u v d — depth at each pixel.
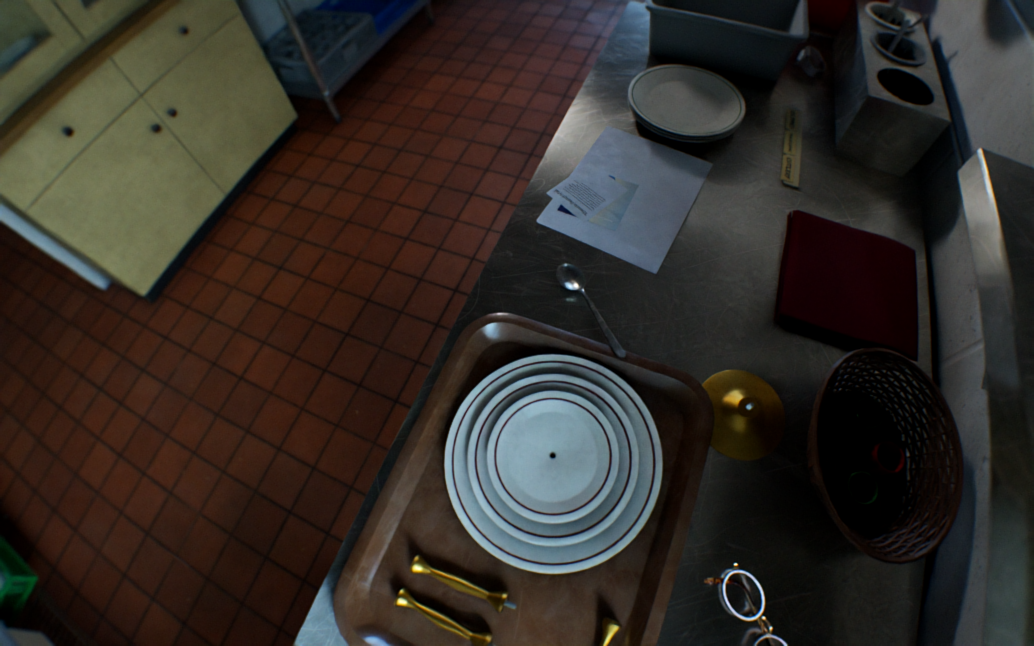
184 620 1.211
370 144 2.177
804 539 0.484
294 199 2.032
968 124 0.632
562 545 0.492
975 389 0.492
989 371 0.278
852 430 0.533
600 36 2.534
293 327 1.699
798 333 0.609
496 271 0.688
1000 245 0.297
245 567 1.290
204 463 1.456
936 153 0.719
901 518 0.471
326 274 1.810
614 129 0.825
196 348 1.680
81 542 1.326
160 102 1.493
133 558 1.302
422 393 0.602
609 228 0.713
